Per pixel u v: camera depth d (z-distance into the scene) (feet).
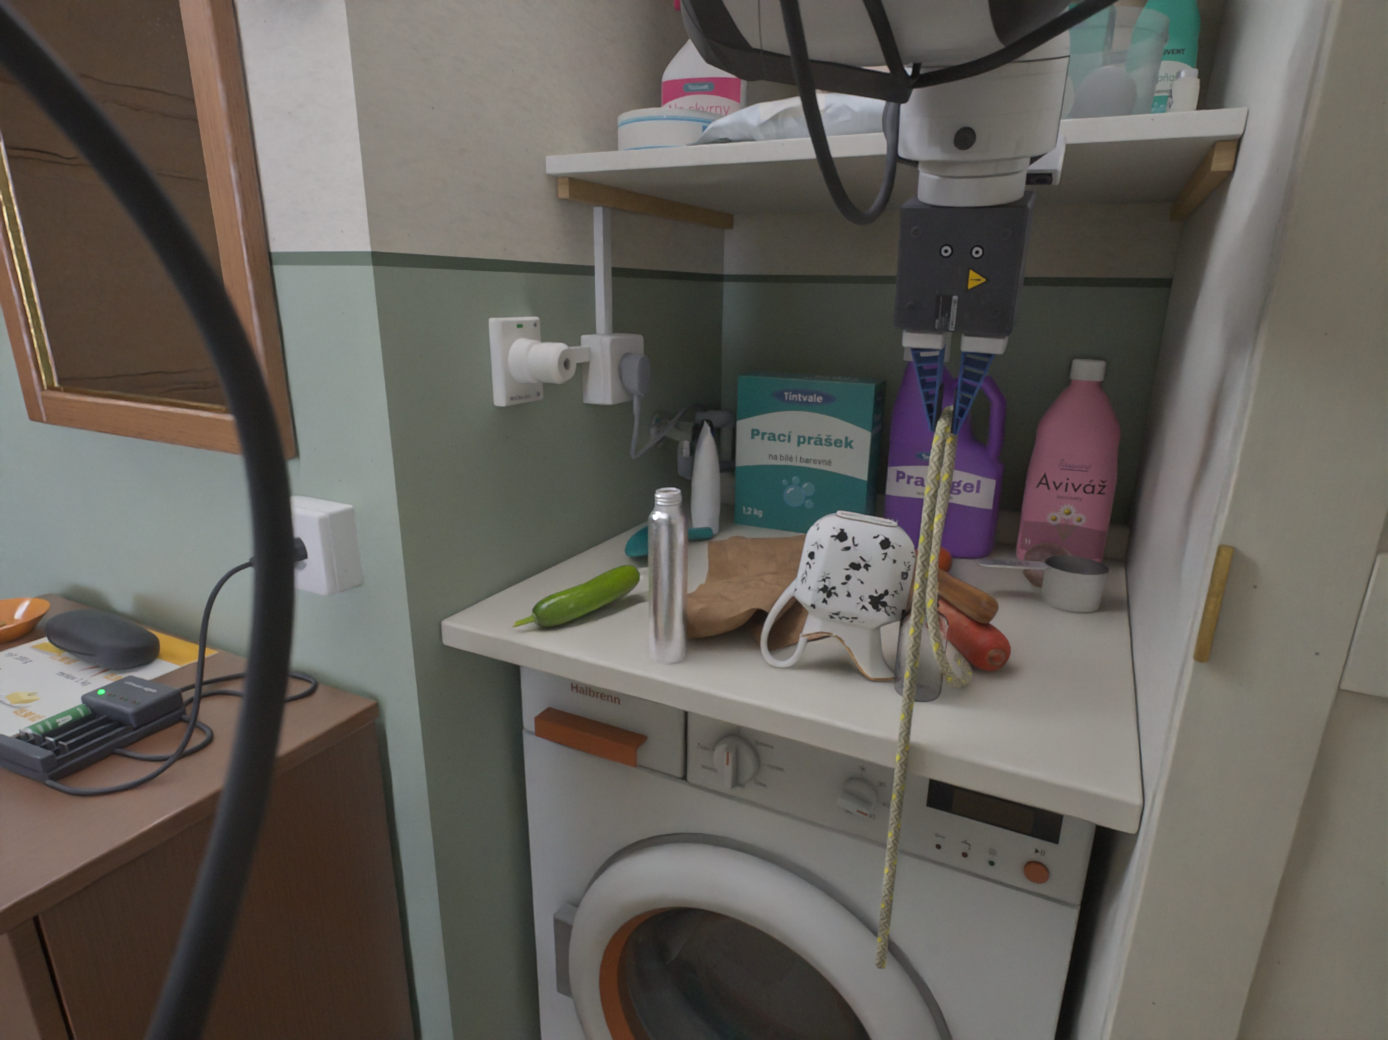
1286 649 1.411
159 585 3.069
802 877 2.600
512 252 2.635
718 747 2.508
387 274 2.192
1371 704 1.391
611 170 2.609
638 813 2.821
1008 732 1.969
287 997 2.447
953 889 2.325
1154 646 1.981
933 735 1.950
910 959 2.459
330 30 1.999
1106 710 2.084
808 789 2.448
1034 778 1.801
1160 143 1.984
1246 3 2.244
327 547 2.373
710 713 2.169
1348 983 1.529
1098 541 3.068
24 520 3.430
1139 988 1.702
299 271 2.274
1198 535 1.593
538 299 2.792
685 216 3.543
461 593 2.655
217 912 0.350
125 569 3.154
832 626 2.174
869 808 2.284
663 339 3.637
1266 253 1.364
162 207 0.388
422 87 2.206
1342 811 1.456
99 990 1.928
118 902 1.938
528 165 2.644
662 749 2.674
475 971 3.040
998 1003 2.358
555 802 3.002
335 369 2.313
